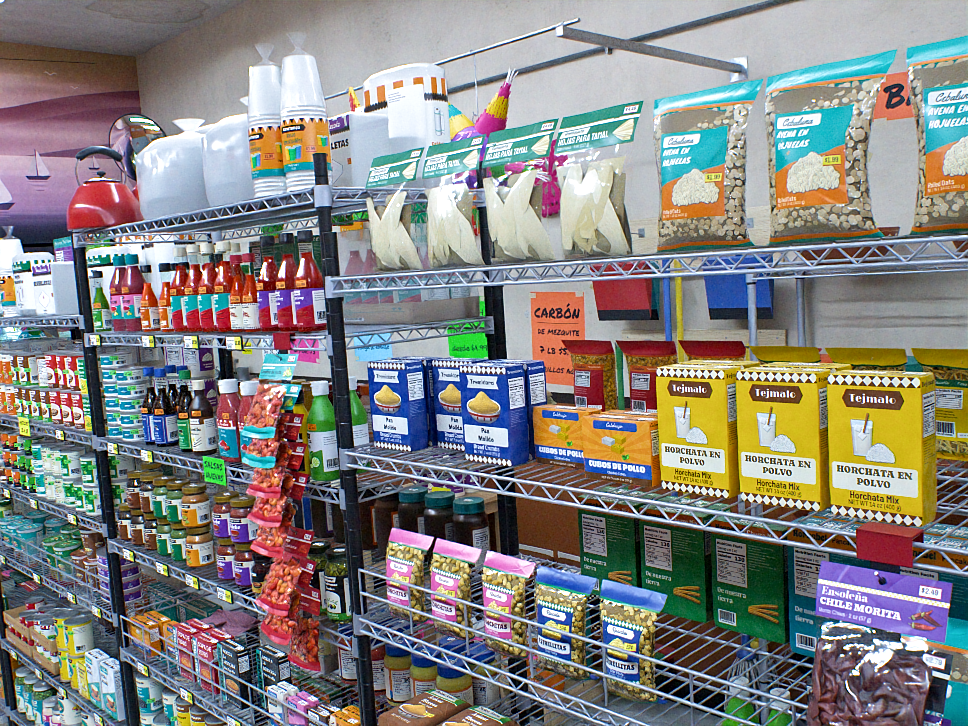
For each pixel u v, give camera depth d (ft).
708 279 10.557
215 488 9.749
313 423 6.008
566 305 12.672
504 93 8.793
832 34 9.620
